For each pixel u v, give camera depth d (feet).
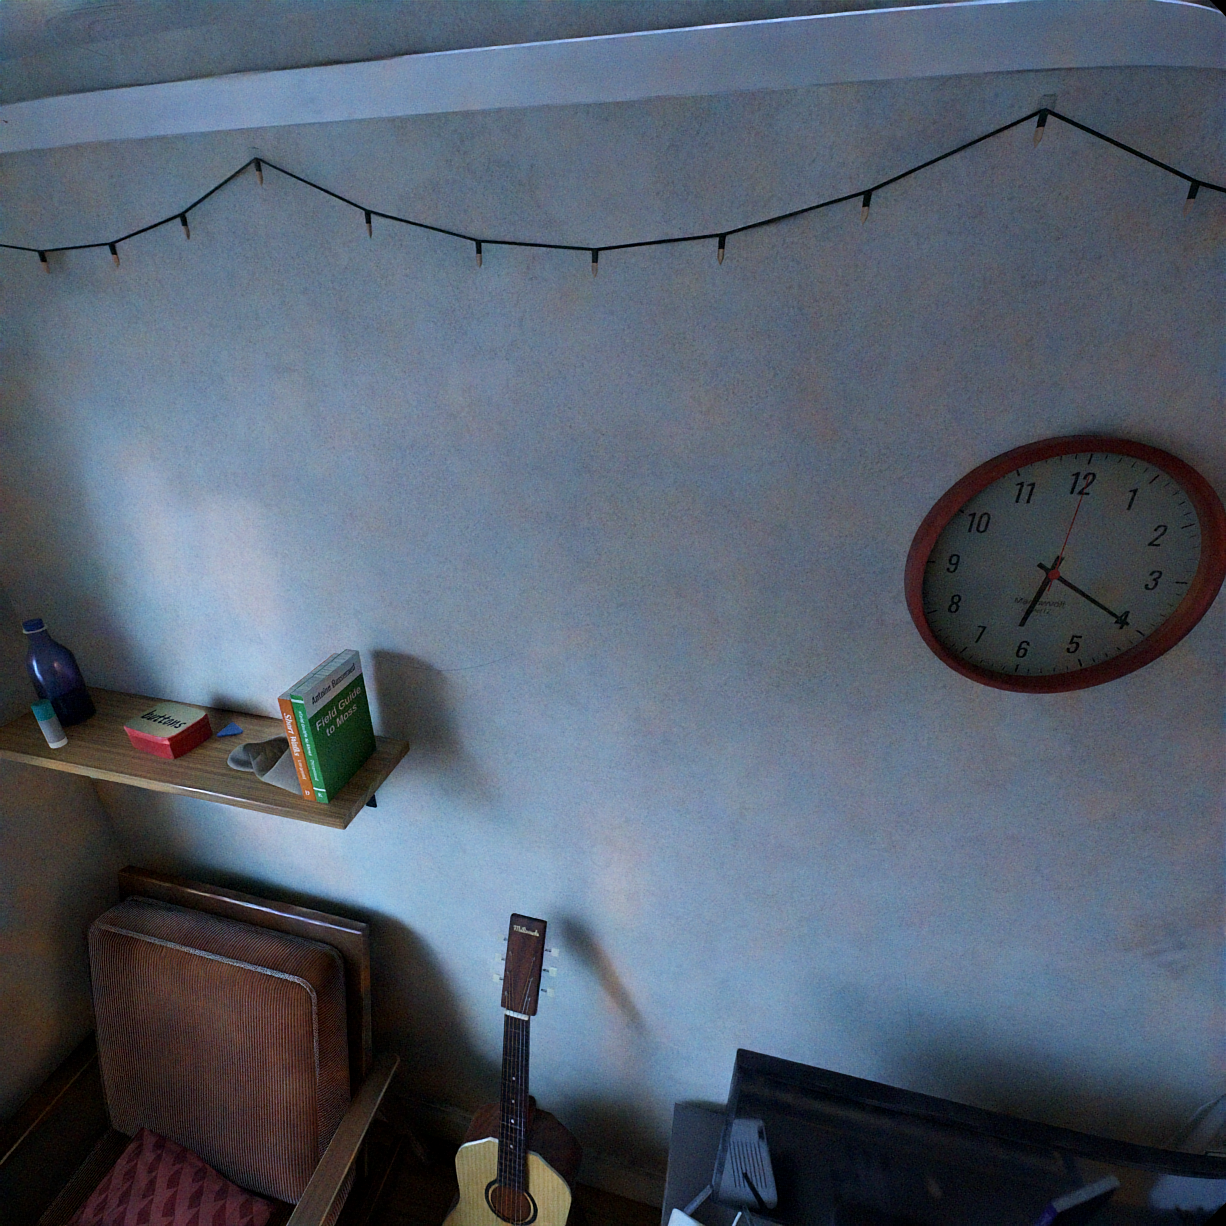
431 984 4.304
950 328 1.961
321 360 2.520
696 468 2.346
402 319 2.369
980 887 2.850
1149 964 2.808
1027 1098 3.371
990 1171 2.697
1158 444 1.959
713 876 3.220
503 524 2.641
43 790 3.935
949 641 2.354
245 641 3.309
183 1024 3.758
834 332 2.044
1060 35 1.587
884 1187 2.938
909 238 1.888
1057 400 1.974
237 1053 3.677
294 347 2.524
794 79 1.770
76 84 2.281
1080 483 2.023
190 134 2.259
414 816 3.581
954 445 2.101
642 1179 4.674
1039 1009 3.079
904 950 3.126
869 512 2.262
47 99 2.254
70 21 2.026
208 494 2.950
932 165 1.801
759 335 2.102
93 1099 4.494
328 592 3.027
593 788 3.156
